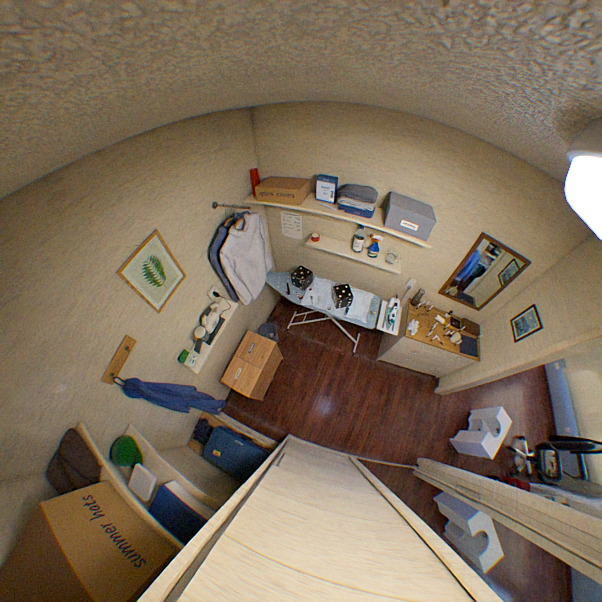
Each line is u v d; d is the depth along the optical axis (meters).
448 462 1.423
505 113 0.103
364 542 0.274
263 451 1.202
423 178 0.861
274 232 1.804
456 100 0.140
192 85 0.125
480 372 1.290
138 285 0.675
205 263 1.147
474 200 0.775
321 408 2.007
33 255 0.210
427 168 0.795
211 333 1.278
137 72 0.055
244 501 0.357
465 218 0.904
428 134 0.626
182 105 0.222
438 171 0.773
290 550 0.211
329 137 0.881
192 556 0.114
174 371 1.071
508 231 0.762
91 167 0.283
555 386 1.489
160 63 0.056
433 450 1.562
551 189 0.424
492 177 0.602
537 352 0.692
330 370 2.268
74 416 0.356
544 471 0.761
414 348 1.699
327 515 0.406
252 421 1.892
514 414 1.566
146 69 0.056
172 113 0.268
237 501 0.323
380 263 1.436
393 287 1.777
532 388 1.718
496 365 1.098
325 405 2.027
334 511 0.443
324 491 0.622
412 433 1.742
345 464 1.266
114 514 0.198
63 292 0.321
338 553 0.224
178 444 1.146
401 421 1.851
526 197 0.545
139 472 0.456
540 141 0.122
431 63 0.069
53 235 0.250
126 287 0.611
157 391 0.830
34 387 0.228
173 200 0.709
